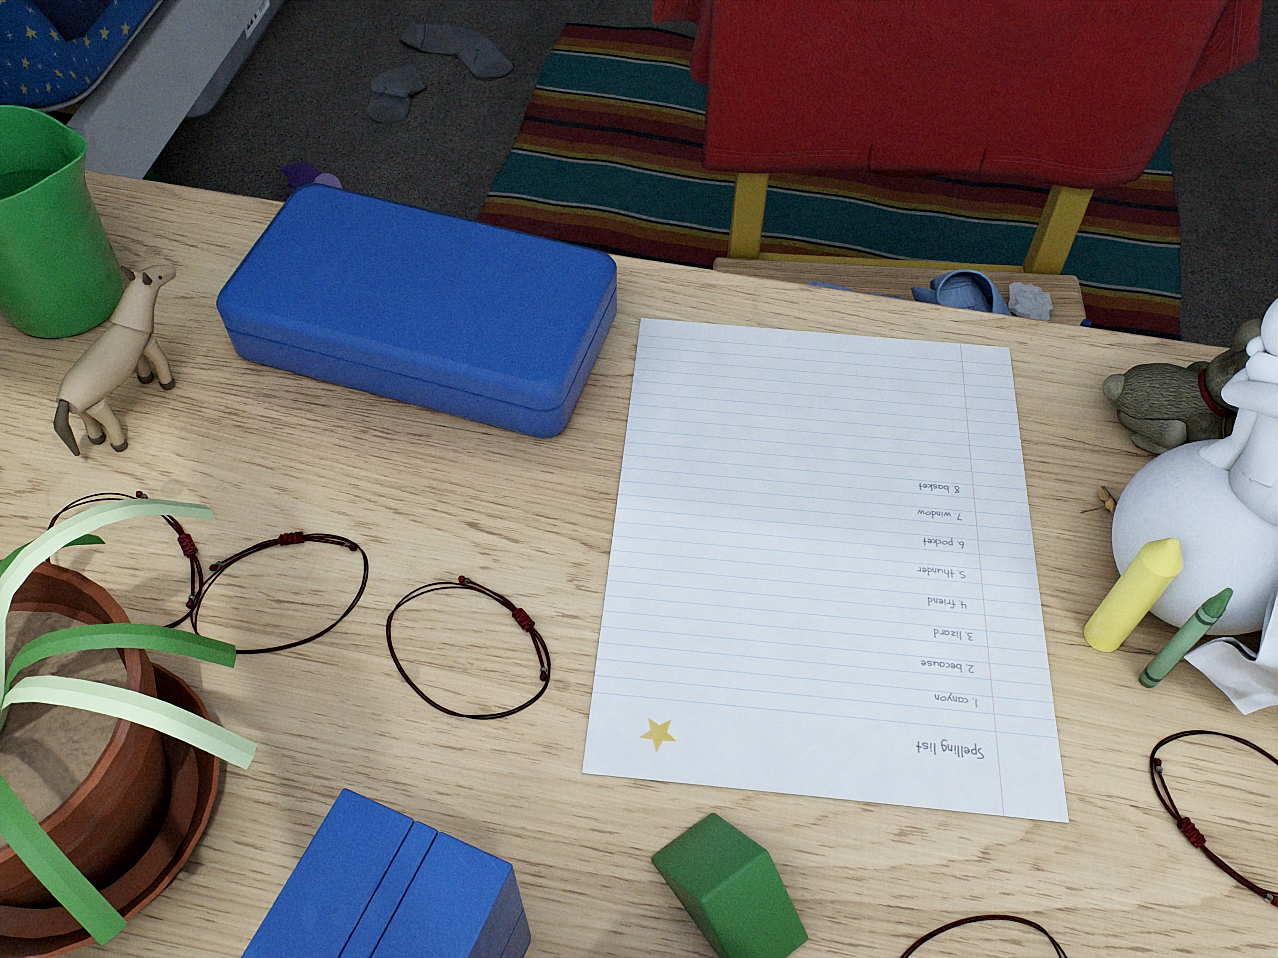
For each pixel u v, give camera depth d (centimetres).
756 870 45.5
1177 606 51.9
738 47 94.7
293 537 57.5
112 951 46.5
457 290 61.8
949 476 60.6
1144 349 66.2
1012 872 48.8
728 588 56.5
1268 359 45.9
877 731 52.3
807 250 169.2
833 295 68.4
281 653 54.2
